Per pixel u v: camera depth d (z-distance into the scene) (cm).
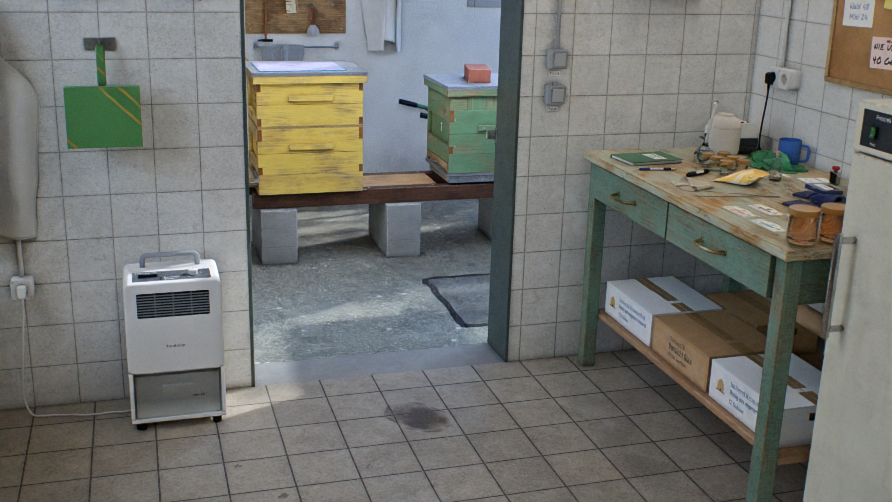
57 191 339.0
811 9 364.1
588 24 375.9
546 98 376.6
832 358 271.7
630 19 380.1
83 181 340.5
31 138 329.7
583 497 309.6
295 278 497.0
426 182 540.3
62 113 332.5
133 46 332.9
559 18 369.3
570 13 372.7
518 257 394.9
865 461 261.2
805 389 305.1
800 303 277.5
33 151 331.7
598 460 331.8
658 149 391.2
